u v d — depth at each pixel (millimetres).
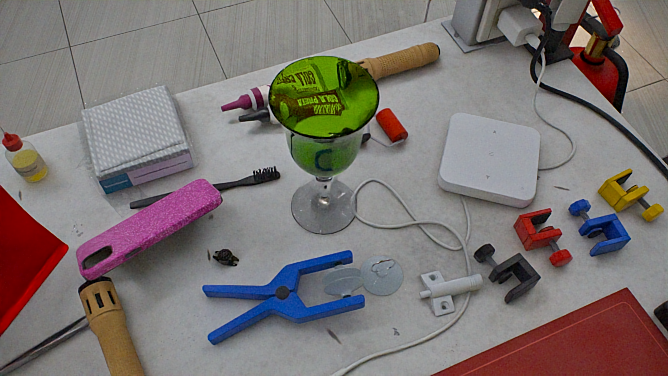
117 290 557
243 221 603
